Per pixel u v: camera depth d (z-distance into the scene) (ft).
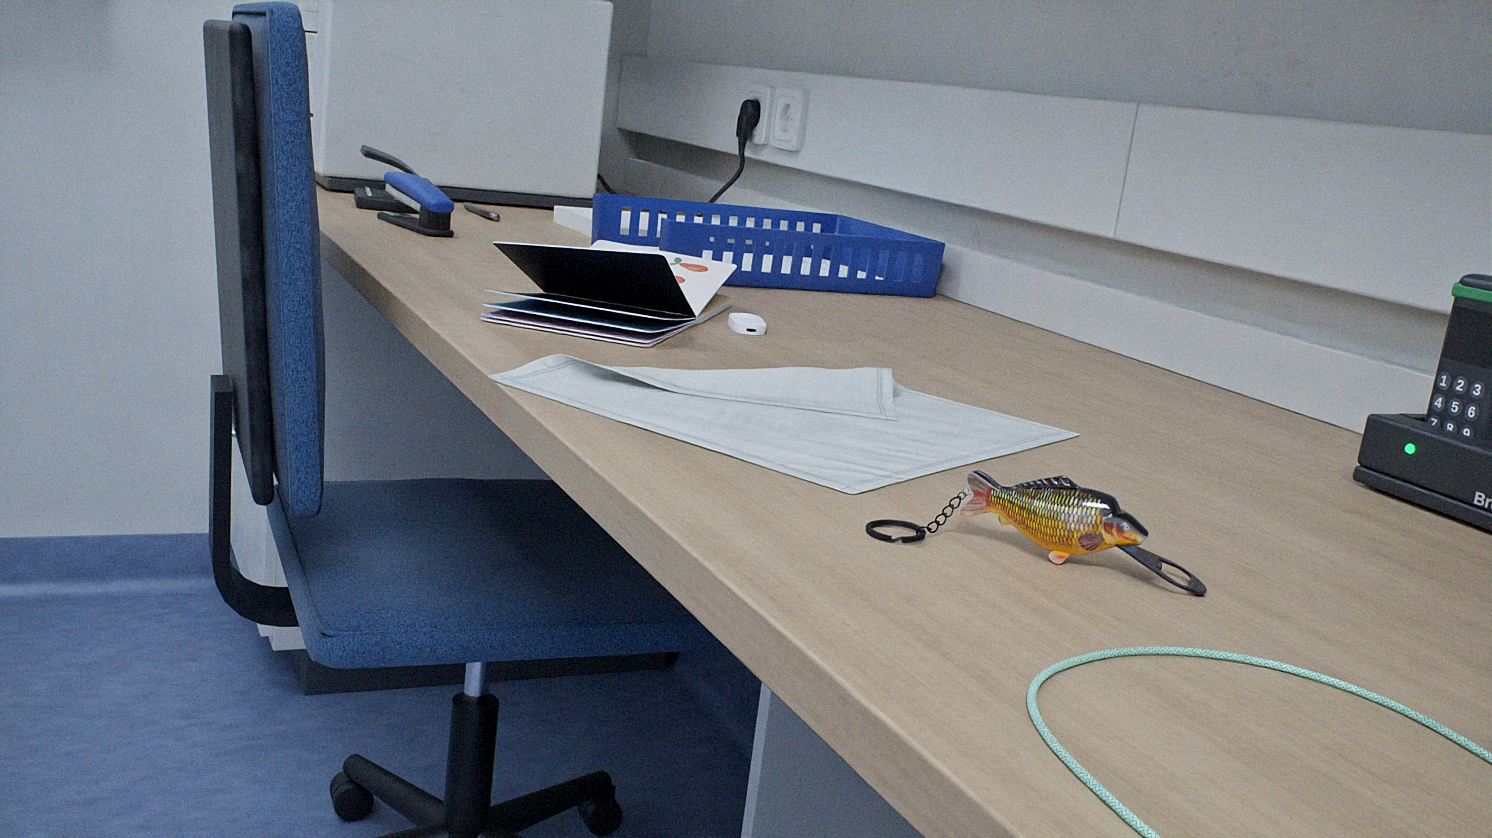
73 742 6.172
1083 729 1.631
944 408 3.314
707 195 7.401
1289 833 1.443
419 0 6.237
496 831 5.157
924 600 1.996
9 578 7.580
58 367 7.421
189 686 6.830
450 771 5.071
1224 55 4.219
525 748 6.646
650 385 3.150
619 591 4.551
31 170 7.127
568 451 2.578
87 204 7.278
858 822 4.565
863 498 2.476
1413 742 1.717
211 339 7.718
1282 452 3.332
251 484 3.939
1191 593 2.183
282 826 5.730
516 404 2.871
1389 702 1.812
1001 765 1.512
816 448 2.770
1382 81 3.715
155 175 7.381
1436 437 2.894
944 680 1.721
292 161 3.679
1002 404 3.472
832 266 5.089
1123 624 2.003
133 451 7.694
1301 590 2.272
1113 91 4.662
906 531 2.314
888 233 5.633
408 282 4.139
